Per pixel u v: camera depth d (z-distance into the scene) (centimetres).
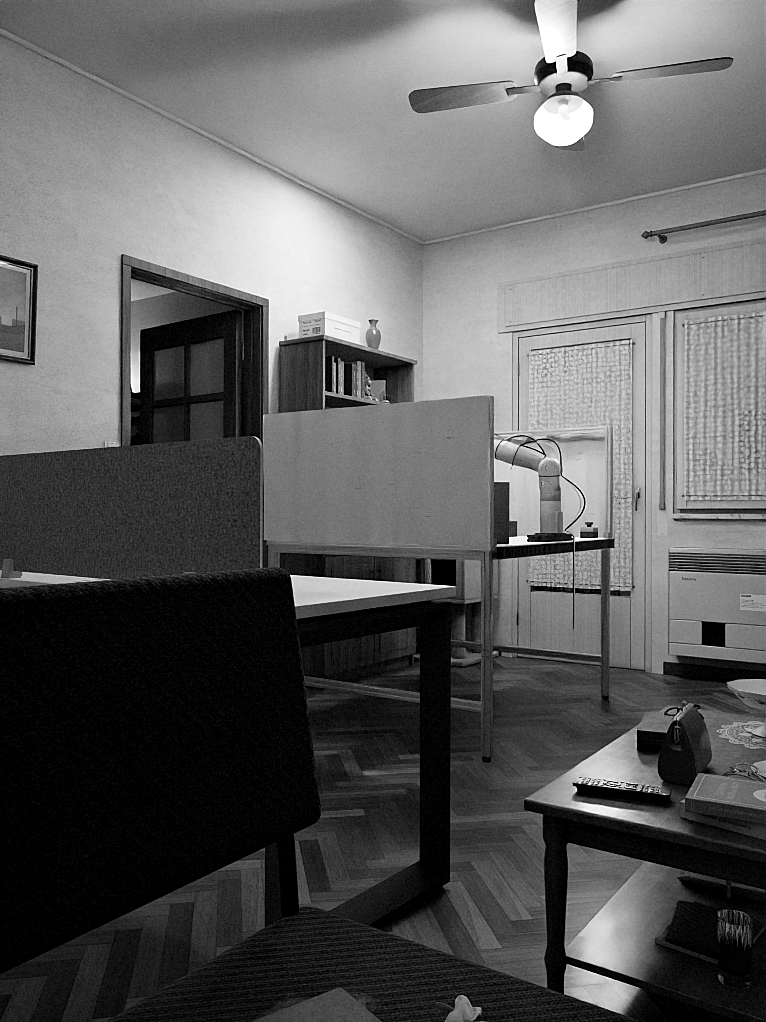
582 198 496.7
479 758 317.3
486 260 550.6
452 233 559.7
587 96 374.9
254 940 87.6
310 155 437.8
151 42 332.7
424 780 206.6
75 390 352.1
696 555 458.9
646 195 488.5
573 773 164.8
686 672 475.4
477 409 310.7
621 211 499.1
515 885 209.4
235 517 173.5
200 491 180.5
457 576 506.2
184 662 83.5
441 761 206.8
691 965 147.6
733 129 406.8
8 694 68.1
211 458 178.3
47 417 341.3
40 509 220.4
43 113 339.7
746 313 455.6
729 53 339.5
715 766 169.6
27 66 333.8
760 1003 136.3
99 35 327.9
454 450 317.8
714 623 457.3
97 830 72.5
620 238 499.4
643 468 492.0
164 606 82.6
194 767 82.2
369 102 380.9
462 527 315.2
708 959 148.9
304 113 391.6
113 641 77.1
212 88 368.7
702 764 161.4
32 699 69.7
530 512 446.5
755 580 441.8
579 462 431.0
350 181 472.1
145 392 496.2
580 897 202.9
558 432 433.6
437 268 572.0
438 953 85.2
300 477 359.3
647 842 141.2
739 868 132.8
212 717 85.2
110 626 77.1
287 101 380.2
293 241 466.7
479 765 308.5
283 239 459.8
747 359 455.5
